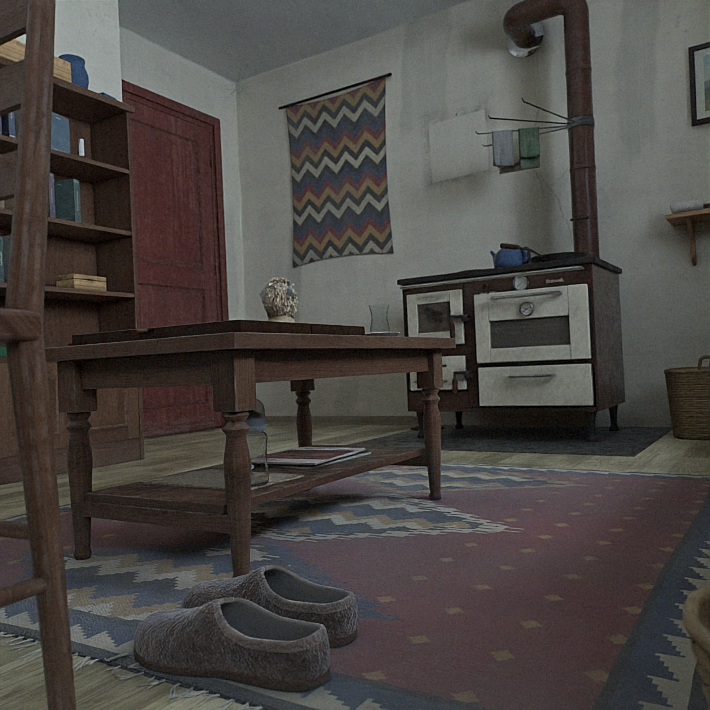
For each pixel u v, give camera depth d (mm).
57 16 3119
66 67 2823
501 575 1181
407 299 3356
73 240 3112
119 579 1260
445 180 4046
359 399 4375
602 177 3573
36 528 697
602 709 728
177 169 4408
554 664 834
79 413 1409
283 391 4705
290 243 4660
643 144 3468
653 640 892
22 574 1328
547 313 2981
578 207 3329
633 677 794
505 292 3082
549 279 3008
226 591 1002
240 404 1171
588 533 1440
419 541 1429
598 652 862
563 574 1173
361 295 4362
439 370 1856
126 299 3100
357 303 4378
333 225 4449
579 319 2909
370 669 842
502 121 3858
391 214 4241
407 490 2003
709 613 591
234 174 4865
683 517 1544
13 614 1104
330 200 4466
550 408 3010
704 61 3311
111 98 2997
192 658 845
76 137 3154
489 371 3133
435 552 1339
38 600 702
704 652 510
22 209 699
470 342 3207
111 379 1356
